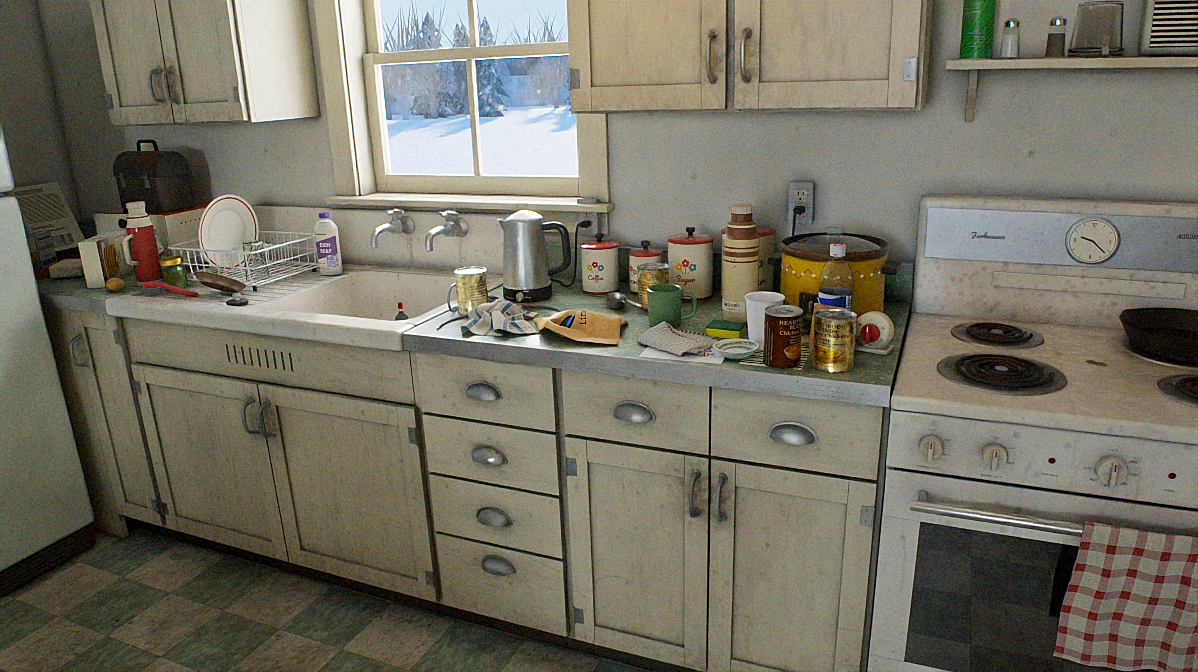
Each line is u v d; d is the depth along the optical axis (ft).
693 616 6.250
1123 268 5.862
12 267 7.877
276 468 7.702
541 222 7.163
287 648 7.380
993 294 6.292
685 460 5.874
